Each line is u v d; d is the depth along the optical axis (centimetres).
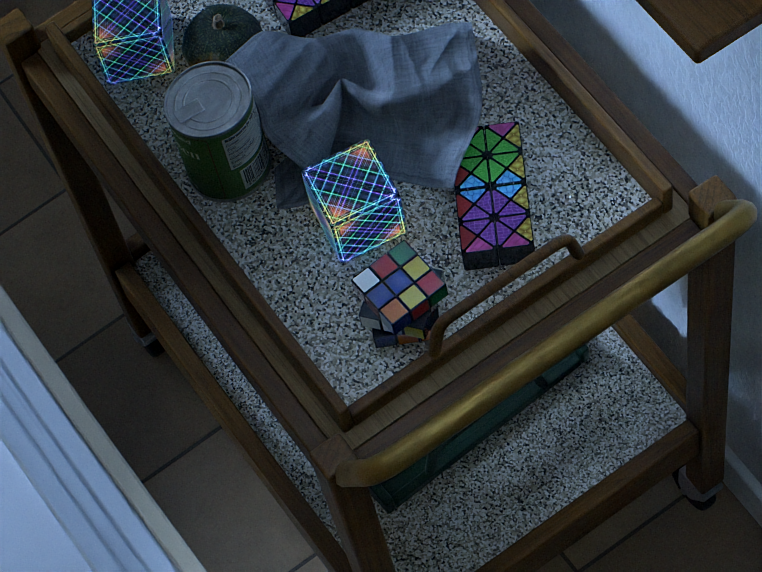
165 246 188.3
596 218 188.8
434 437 169.7
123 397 255.4
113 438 253.4
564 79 190.4
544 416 229.6
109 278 237.0
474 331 183.0
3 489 171.4
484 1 195.0
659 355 230.4
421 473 225.5
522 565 223.0
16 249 263.1
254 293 182.1
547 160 191.0
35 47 195.9
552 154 191.2
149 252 236.8
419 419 182.1
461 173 186.9
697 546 248.8
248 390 230.5
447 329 184.6
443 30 188.3
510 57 195.1
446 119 188.3
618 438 228.7
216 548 248.2
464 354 184.5
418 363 181.7
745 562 248.1
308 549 248.3
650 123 204.2
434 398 182.9
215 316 185.7
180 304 234.4
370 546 192.0
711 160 196.8
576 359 230.5
